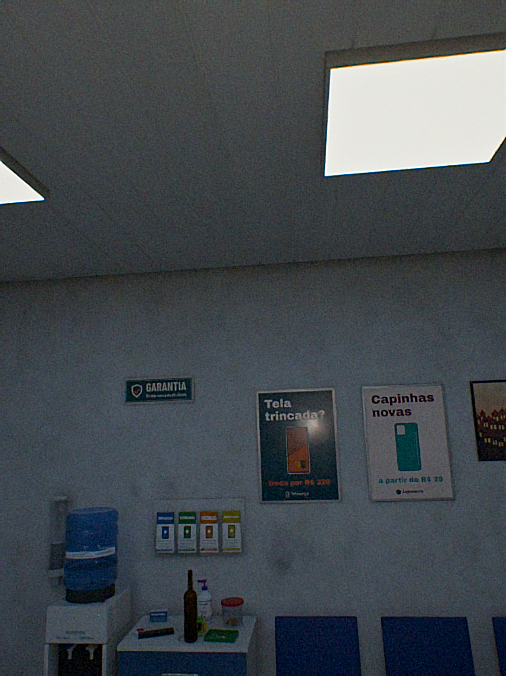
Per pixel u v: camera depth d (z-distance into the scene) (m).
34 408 3.103
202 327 3.076
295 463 2.862
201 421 2.974
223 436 2.944
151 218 2.379
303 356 2.976
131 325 3.130
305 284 3.053
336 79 1.398
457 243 2.858
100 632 2.442
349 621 2.607
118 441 3.008
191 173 1.974
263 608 2.752
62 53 1.329
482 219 2.528
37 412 3.096
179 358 3.058
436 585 2.678
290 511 2.827
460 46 1.312
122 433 3.014
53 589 2.895
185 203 2.234
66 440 3.044
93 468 2.995
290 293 3.053
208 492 2.896
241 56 1.362
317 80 1.467
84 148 1.775
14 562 2.948
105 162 1.872
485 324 2.892
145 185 2.058
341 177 2.048
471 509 2.725
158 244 2.713
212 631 2.518
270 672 2.692
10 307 3.243
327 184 2.103
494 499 2.722
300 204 2.284
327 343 2.974
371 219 2.480
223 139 1.751
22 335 3.199
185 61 1.373
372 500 2.782
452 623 2.552
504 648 2.491
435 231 2.664
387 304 2.976
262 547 2.810
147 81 1.446
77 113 1.580
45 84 1.444
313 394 2.920
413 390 2.861
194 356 3.049
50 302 3.218
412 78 1.405
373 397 2.879
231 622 2.615
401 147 1.755
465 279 2.951
